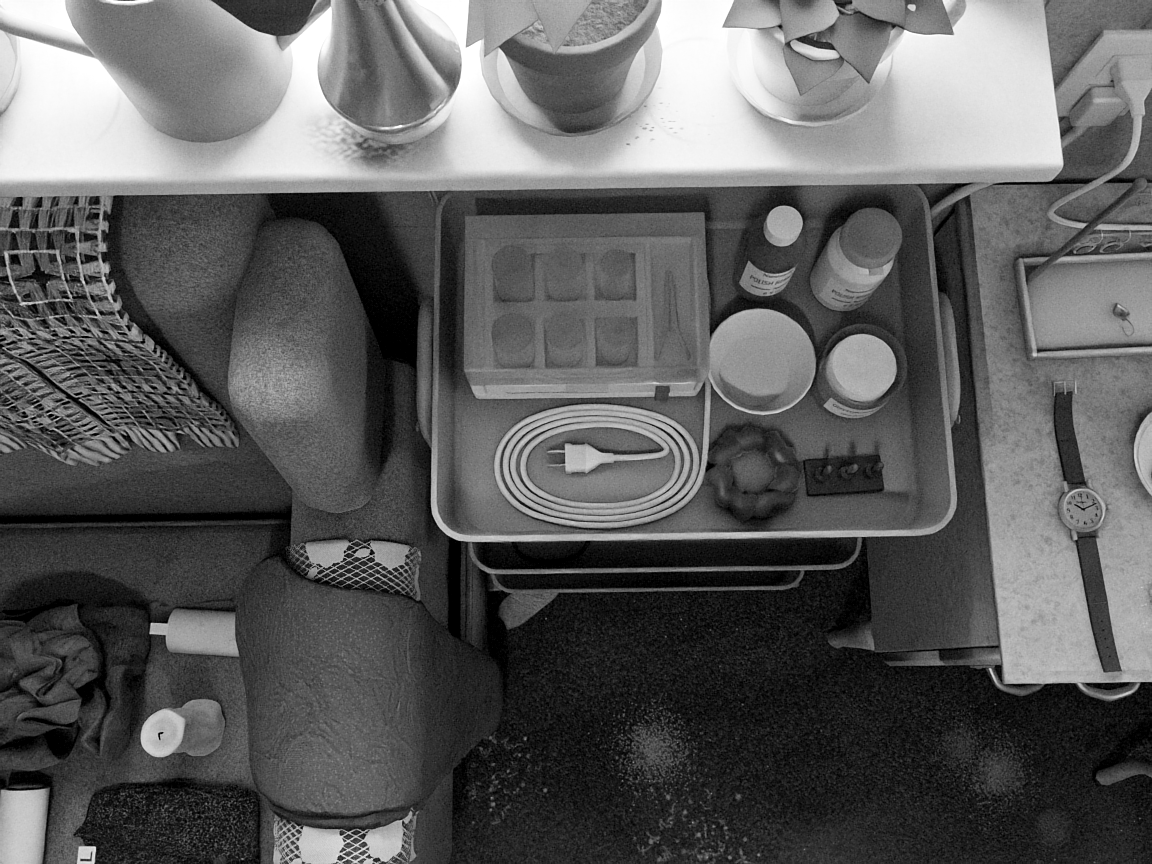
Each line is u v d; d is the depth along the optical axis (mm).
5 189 663
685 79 667
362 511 1025
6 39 672
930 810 1565
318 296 801
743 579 1523
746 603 1633
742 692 1604
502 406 963
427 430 910
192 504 1239
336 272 827
